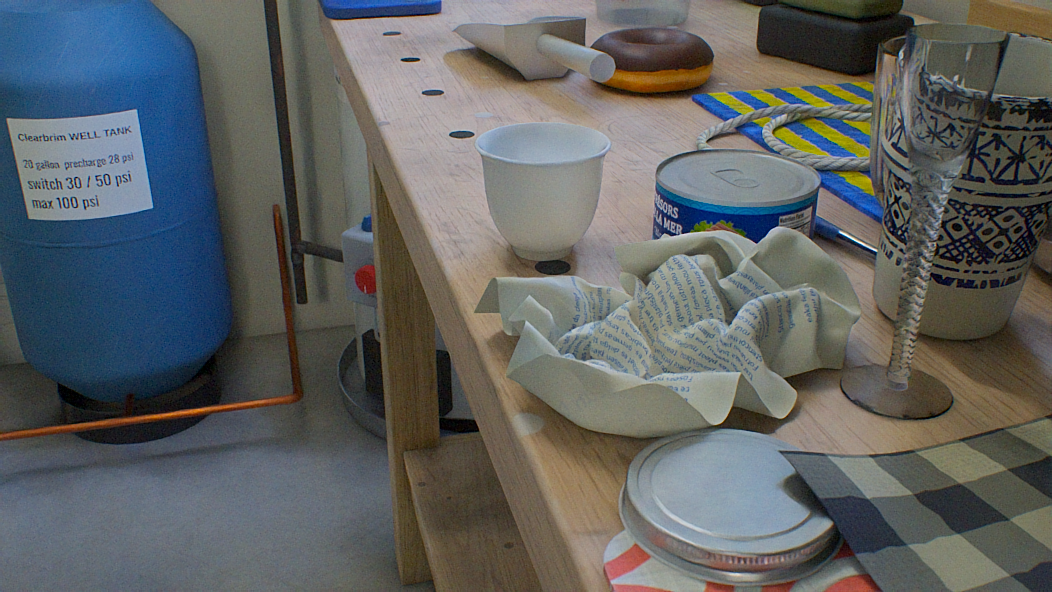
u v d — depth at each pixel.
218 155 2.176
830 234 0.566
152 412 1.962
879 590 0.318
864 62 0.891
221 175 2.195
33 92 1.636
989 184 0.414
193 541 1.718
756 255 0.456
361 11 1.134
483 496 1.416
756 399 0.399
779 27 0.945
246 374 2.209
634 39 0.885
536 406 0.421
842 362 0.444
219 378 2.195
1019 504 0.354
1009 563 0.327
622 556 0.333
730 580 0.321
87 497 1.827
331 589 1.613
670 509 0.337
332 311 2.388
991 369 0.445
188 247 1.858
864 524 0.334
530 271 0.539
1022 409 0.417
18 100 1.643
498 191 0.528
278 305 2.349
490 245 0.570
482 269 0.541
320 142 2.216
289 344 2.103
